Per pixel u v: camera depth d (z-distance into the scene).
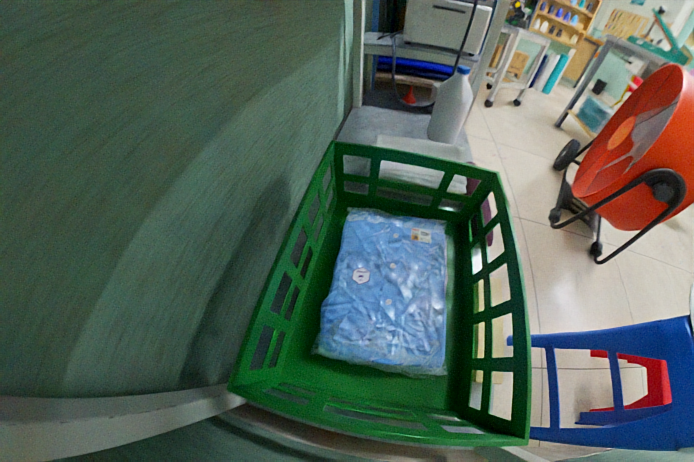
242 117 0.297
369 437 0.308
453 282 0.457
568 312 0.559
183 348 0.257
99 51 0.086
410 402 0.335
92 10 0.063
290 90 0.413
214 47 0.197
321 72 0.541
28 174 0.068
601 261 0.574
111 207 0.142
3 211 0.055
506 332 0.545
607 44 0.646
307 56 0.434
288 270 0.324
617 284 0.595
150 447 0.157
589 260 0.660
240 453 0.234
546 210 0.797
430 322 0.359
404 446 0.393
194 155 0.230
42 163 0.076
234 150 0.303
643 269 0.620
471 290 0.408
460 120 0.627
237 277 0.383
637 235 0.417
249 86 0.288
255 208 0.403
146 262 0.191
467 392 0.310
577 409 0.395
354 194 0.542
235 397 0.297
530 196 0.839
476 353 0.351
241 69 0.257
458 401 0.326
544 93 1.729
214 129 0.250
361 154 0.422
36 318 0.079
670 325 0.148
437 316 0.366
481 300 0.399
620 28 1.539
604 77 2.243
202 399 0.216
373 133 0.769
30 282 0.076
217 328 0.338
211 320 0.319
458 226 0.536
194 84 0.193
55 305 0.096
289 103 0.426
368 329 0.351
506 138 1.095
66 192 0.099
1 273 0.055
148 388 0.191
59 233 0.098
